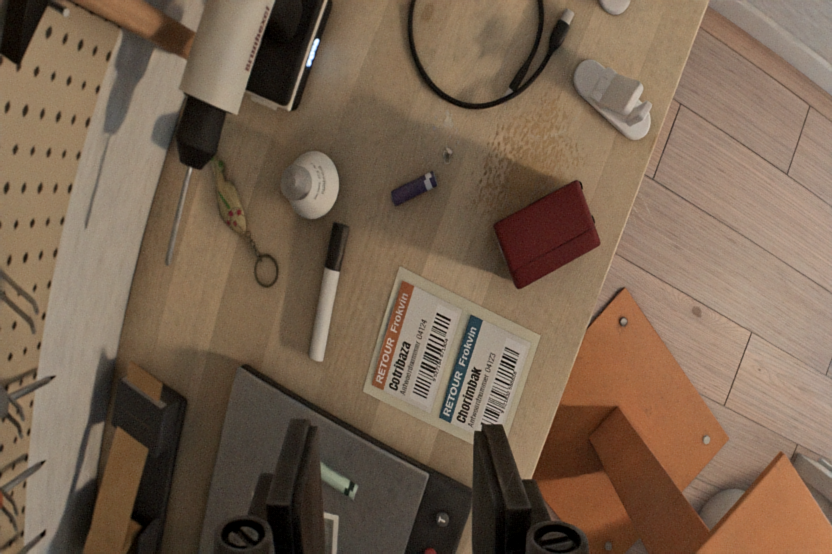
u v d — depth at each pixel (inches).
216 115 18.02
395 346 26.66
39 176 13.92
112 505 21.21
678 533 41.34
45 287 15.85
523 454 28.26
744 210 66.90
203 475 25.30
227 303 25.04
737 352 68.07
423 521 26.59
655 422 66.38
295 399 25.16
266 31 22.82
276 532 4.39
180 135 17.49
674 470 67.27
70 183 15.99
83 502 22.71
